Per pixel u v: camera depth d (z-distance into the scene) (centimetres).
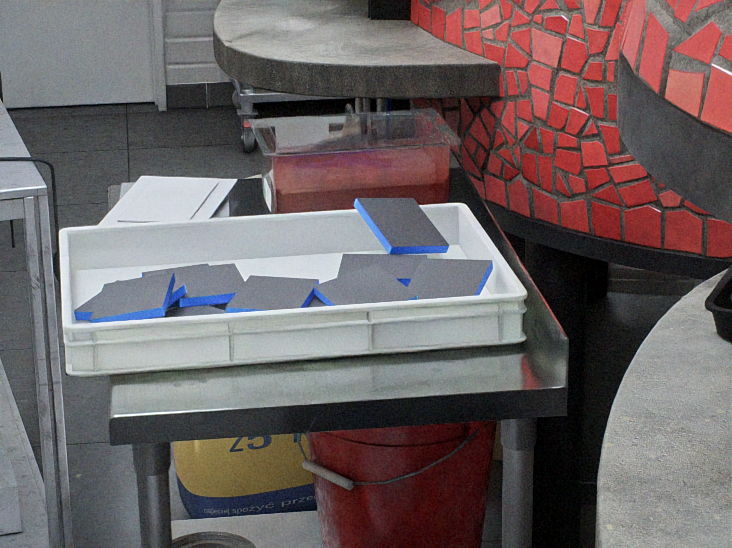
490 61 311.6
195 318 238.3
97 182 619.4
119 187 315.8
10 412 410.8
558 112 303.2
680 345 194.9
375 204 274.2
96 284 268.5
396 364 242.7
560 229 311.0
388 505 300.2
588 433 361.3
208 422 230.6
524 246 334.2
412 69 311.1
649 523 158.2
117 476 414.3
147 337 238.3
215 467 379.9
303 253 279.0
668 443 172.9
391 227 270.2
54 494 340.3
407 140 302.0
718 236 294.8
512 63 308.1
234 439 378.3
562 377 236.2
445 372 240.0
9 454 390.9
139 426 229.6
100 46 703.3
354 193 285.2
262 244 277.5
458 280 252.8
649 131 144.2
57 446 337.5
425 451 296.1
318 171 291.5
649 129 144.2
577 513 344.8
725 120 132.5
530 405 235.4
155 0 687.9
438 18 325.9
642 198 298.5
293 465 384.5
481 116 319.1
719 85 133.2
